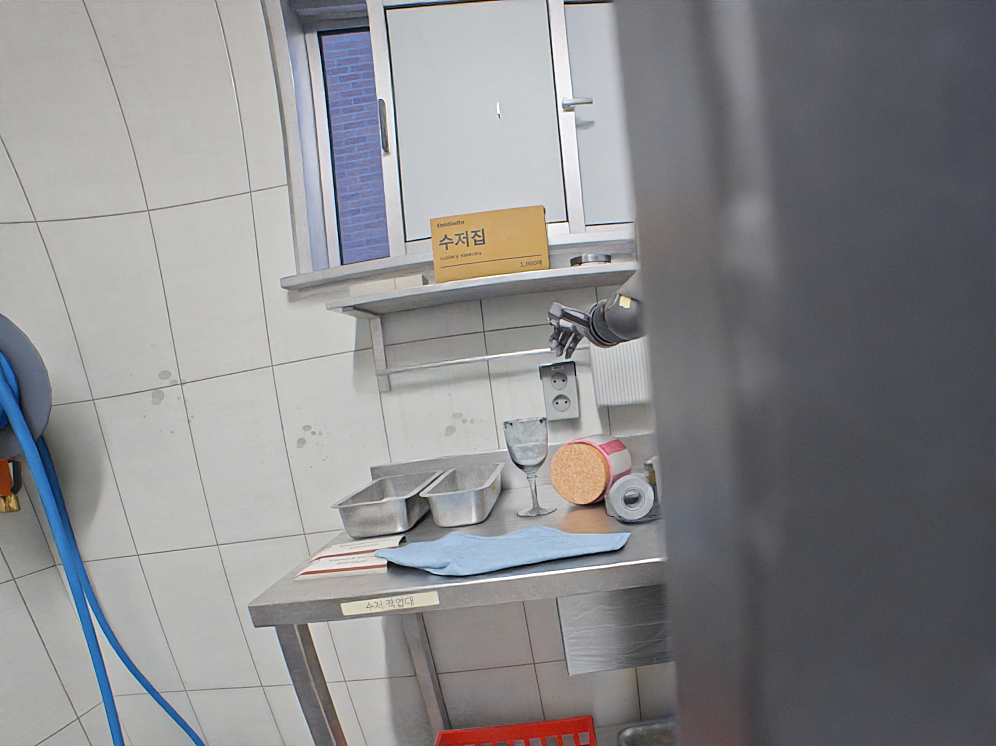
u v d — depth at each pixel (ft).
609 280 3.589
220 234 3.380
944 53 0.210
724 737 0.355
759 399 0.243
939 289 0.237
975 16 0.208
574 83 3.619
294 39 3.220
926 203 0.227
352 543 2.765
